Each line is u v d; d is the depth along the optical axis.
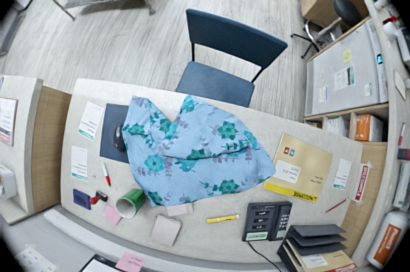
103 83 0.495
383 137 0.500
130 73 1.248
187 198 0.462
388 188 0.303
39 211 0.363
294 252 0.388
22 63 1.272
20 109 0.316
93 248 0.352
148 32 1.266
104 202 0.477
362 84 0.537
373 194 0.376
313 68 1.043
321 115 0.913
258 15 1.275
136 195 0.398
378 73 0.421
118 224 0.474
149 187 0.478
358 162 0.482
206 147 0.451
